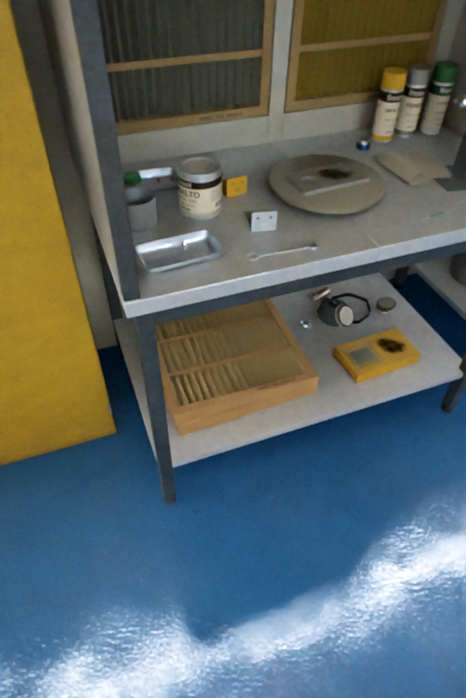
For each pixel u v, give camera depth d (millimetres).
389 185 1390
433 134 1626
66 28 794
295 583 1517
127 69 1294
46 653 1380
